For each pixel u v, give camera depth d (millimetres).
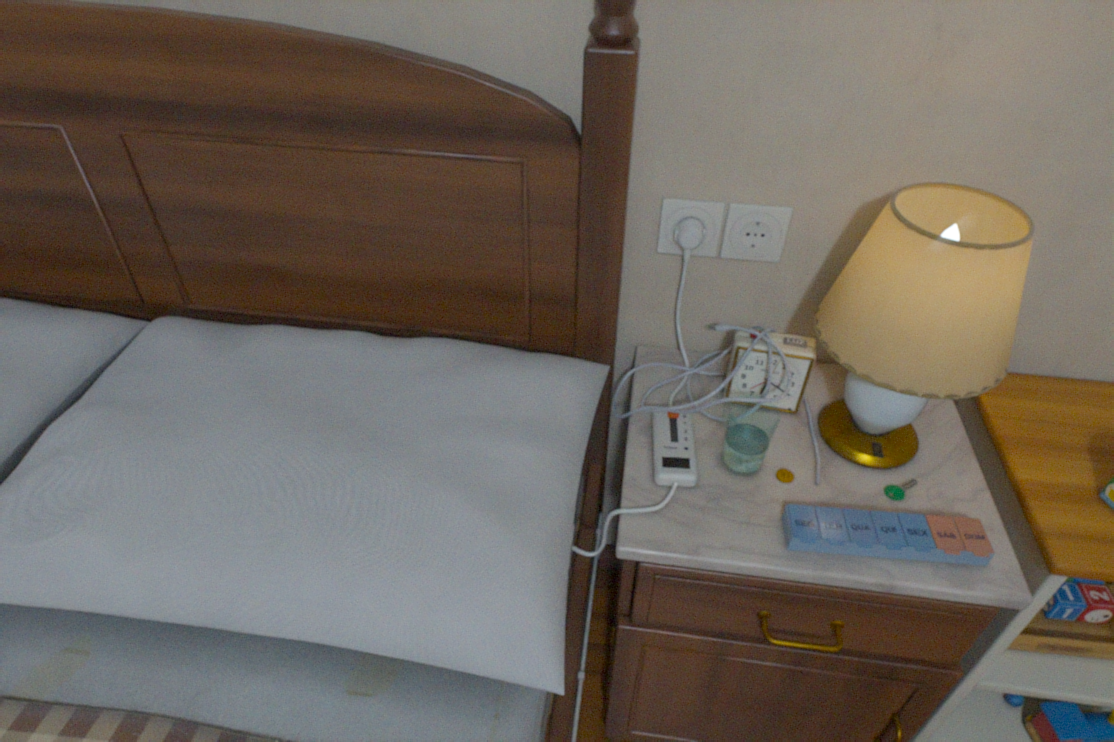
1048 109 794
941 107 809
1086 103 785
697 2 775
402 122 862
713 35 794
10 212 1040
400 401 864
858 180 878
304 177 931
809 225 926
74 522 730
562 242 939
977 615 788
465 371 898
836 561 791
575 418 899
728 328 939
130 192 986
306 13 842
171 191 975
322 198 948
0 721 686
